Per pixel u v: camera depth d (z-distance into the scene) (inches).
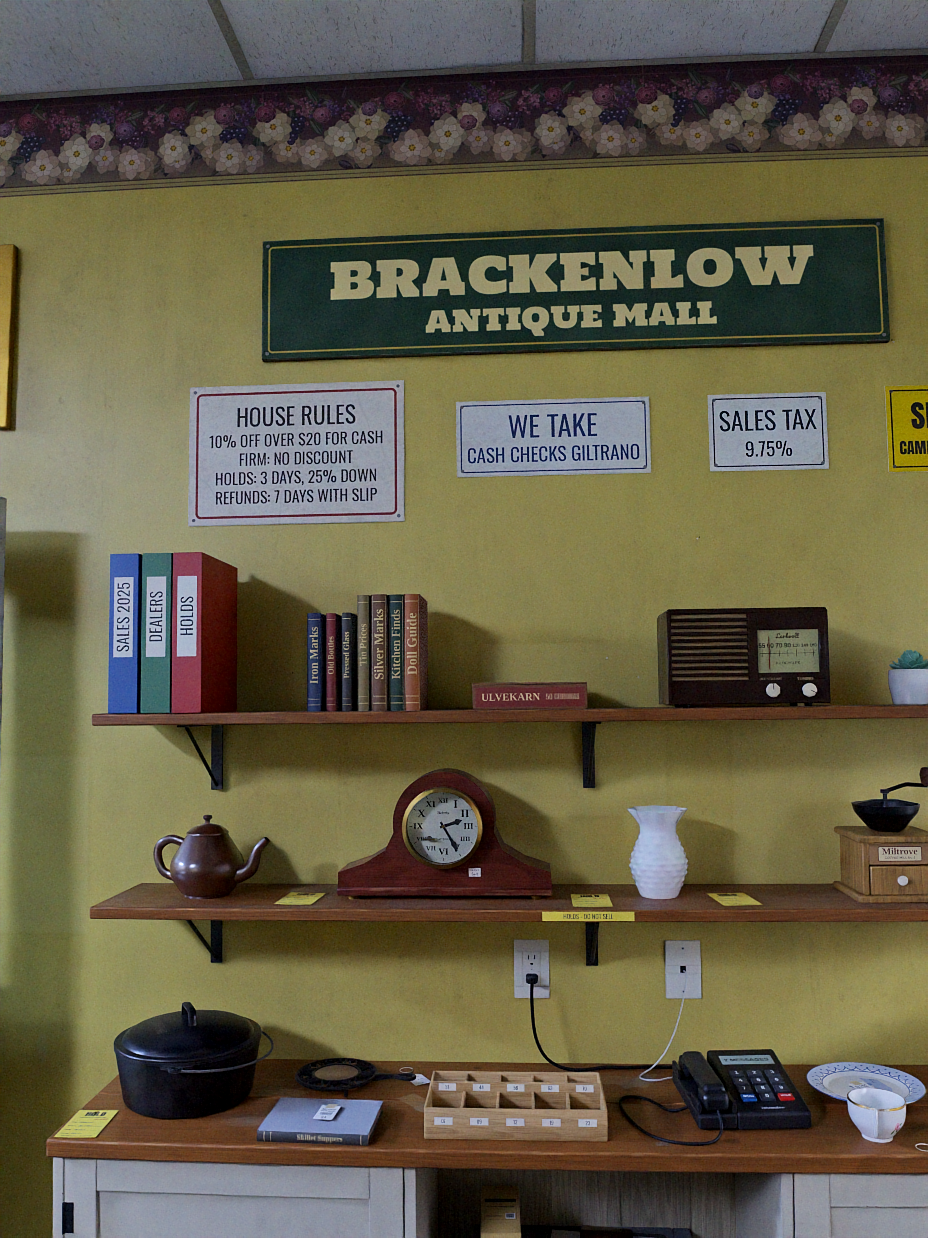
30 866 81.56
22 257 85.45
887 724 77.86
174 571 71.95
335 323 82.40
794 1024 76.70
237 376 83.39
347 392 82.55
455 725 80.09
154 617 71.79
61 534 83.41
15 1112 80.18
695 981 77.20
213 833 74.14
